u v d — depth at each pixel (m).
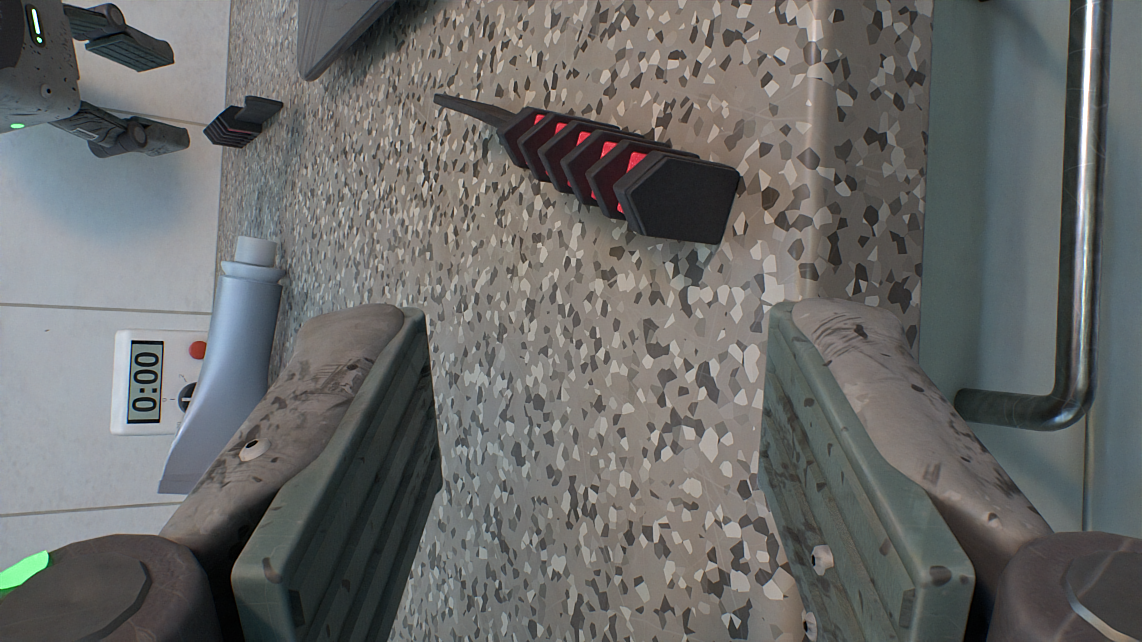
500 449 0.259
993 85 0.262
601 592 0.210
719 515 0.176
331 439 0.070
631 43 0.212
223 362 0.466
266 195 0.543
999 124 0.264
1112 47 0.301
